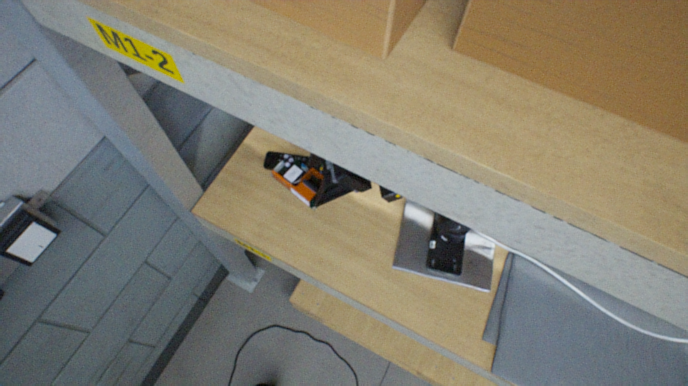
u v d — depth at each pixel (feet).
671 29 0.778
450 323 2.808
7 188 2.082
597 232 0.927
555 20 0.870
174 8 1.111
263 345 5.107
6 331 2.483
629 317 2.828
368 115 0.981
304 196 2.173
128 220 3.076
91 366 3.493
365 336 4.737
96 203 2.695
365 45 1.032
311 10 1.030
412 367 4.609
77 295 2.927
